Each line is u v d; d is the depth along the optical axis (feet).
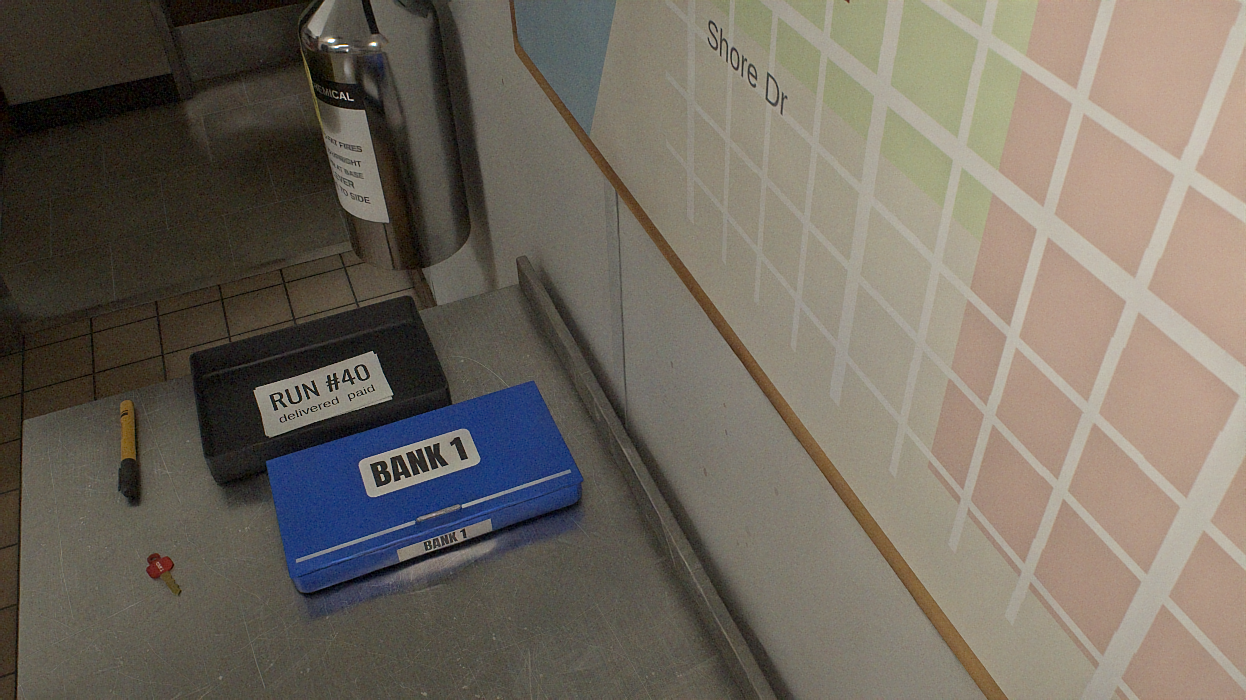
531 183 3.969
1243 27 0.954
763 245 2.063
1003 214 1.347
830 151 1.716
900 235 1.589
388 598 3.173
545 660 3.002
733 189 2.123
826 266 1.841
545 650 3.026
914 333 1.630
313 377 3.869
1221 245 1.044
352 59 4.258
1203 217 1.055
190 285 9.082
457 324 4.092
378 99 4.384
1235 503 1.120
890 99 1.513
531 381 3.679
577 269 3.677
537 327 4.064
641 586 3.176
